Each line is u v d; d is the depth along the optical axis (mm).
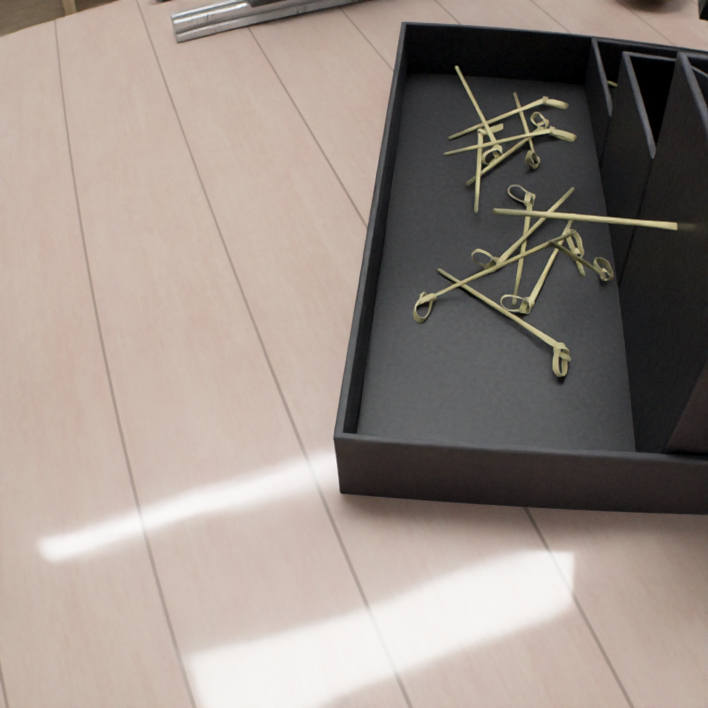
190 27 585
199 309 408
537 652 291
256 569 318
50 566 319
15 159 504
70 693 283
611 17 600
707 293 253
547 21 593
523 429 351
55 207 468
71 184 481
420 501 335
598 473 304
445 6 610
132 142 505
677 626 292
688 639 288
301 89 534
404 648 295
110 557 322
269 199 460
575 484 312
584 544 319
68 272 430
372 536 326
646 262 341
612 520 325
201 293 415
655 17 603
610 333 383
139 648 296
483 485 320
